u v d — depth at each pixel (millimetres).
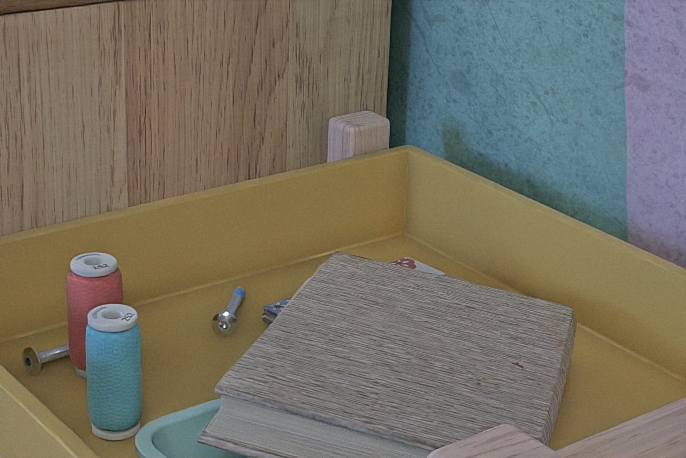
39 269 741
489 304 715
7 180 807
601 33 790
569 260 778
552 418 602
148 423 613
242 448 567
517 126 864
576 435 676
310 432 563
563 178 839
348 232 863
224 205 799
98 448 650
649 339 743
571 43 811
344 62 910
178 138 860
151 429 609
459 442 393
